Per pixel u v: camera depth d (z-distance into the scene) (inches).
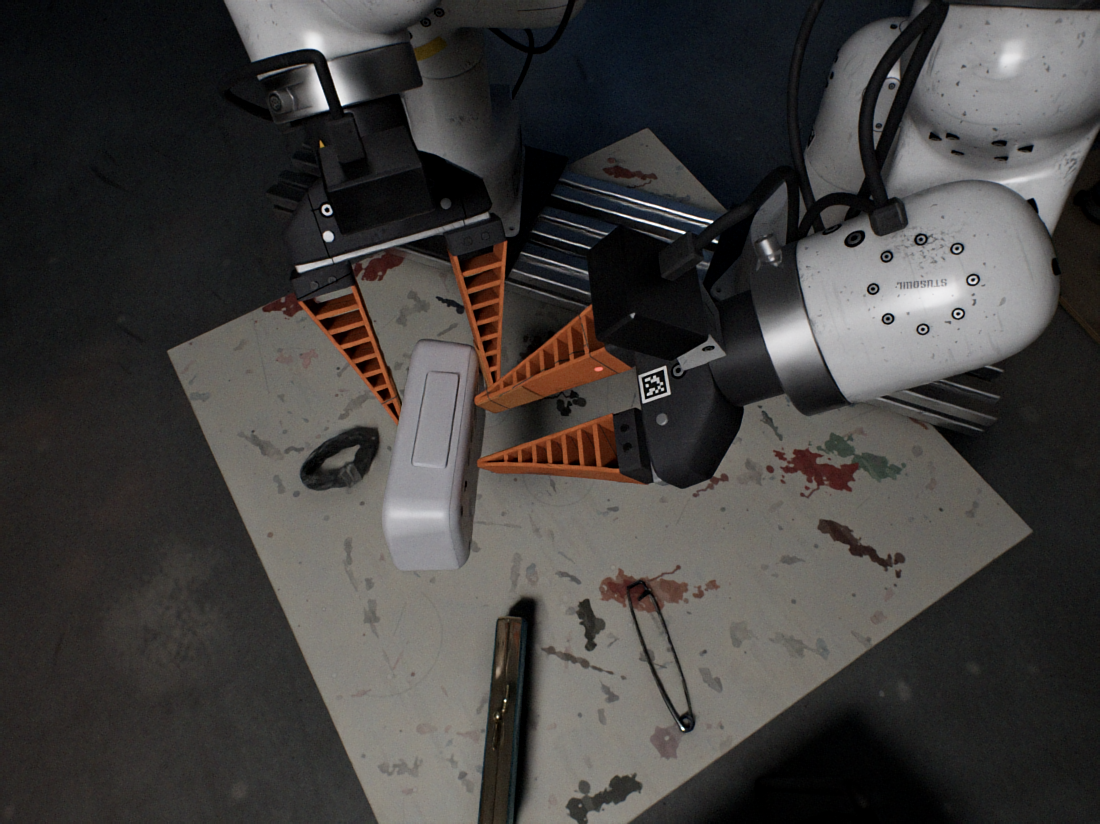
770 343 12.29
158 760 49.71
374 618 25.69
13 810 48.48
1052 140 11.45
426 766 23.58
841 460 28.19
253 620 53.83
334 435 28.89
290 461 28.41
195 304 66.55
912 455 28.25
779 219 26.50
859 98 20.39
